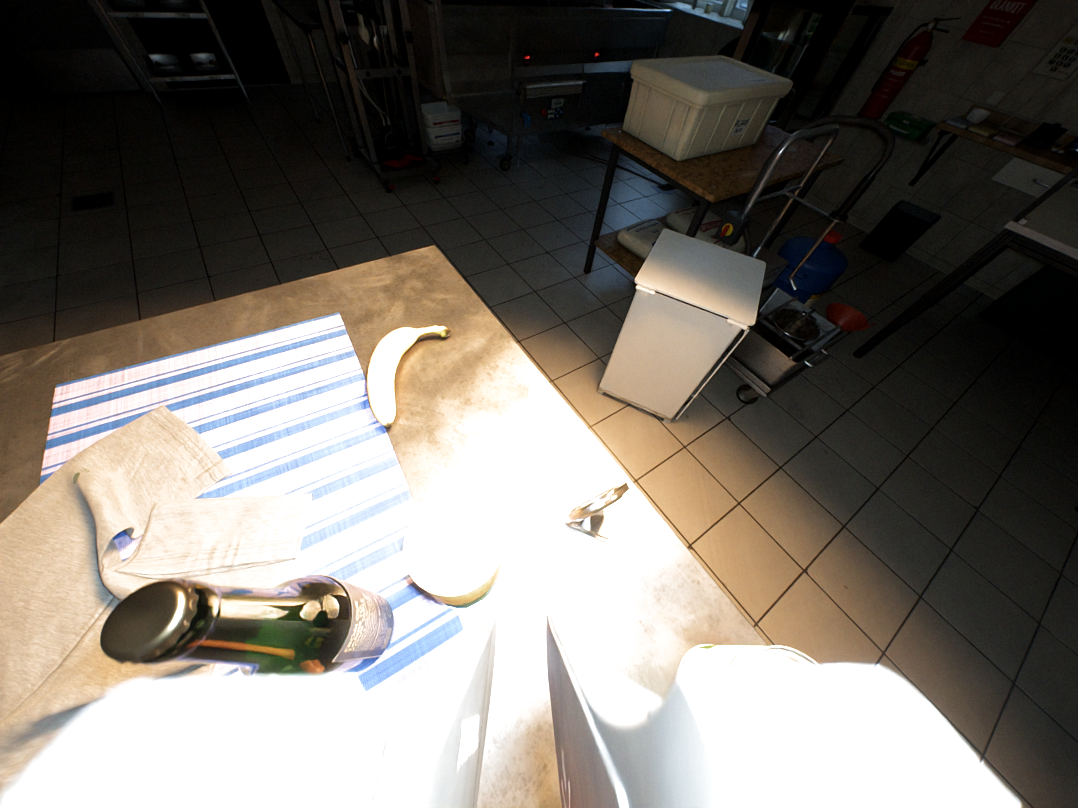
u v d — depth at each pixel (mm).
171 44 2937
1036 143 1952
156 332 476
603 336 1861
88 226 1964
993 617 1239
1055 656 1187
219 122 2849
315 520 359
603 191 1774
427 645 309
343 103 3326
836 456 1566
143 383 429
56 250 1832
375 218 2284
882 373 1906
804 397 1751
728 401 1688
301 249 2031
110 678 263
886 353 2005
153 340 468
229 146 2640
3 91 2684
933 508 1464
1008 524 1455
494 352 514
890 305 2285
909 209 2522
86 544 326
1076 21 1845
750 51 2387
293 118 3029
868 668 1114
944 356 2040
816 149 1701
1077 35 1828
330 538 351
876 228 2563
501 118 2520
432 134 2553
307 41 3344
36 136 2453
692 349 1232
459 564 258
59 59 2716
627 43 2635
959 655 1161
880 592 1251
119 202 2116
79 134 2525
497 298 1952
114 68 2876
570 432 449
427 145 2661
